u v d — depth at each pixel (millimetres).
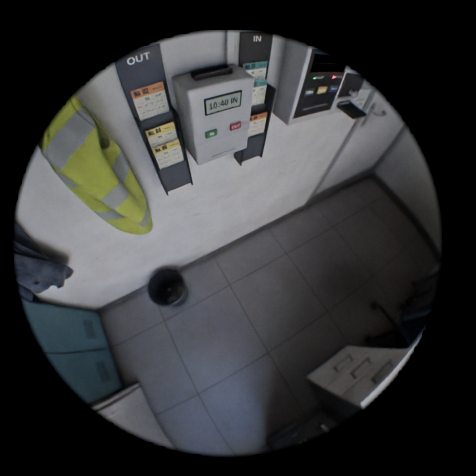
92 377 952
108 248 876
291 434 999
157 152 548
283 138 851
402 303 1476
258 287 1575
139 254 1067
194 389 1259
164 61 385
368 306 1509
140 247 1013
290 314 1487
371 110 963
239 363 1338
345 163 1478
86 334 1125
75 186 421
